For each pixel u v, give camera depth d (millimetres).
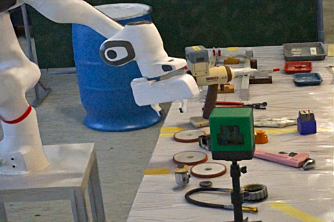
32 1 2483
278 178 2373
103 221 3058
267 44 5274
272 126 2779
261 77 3260
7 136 2723
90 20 2564
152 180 2431
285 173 2403
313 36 5216
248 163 2498
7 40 2603
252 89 3201
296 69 3378
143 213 2221
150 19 4844
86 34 4729
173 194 2325
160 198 2306
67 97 5653
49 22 5381
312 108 2934
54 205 3979
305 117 2674
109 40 2467
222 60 3636
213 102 2826
